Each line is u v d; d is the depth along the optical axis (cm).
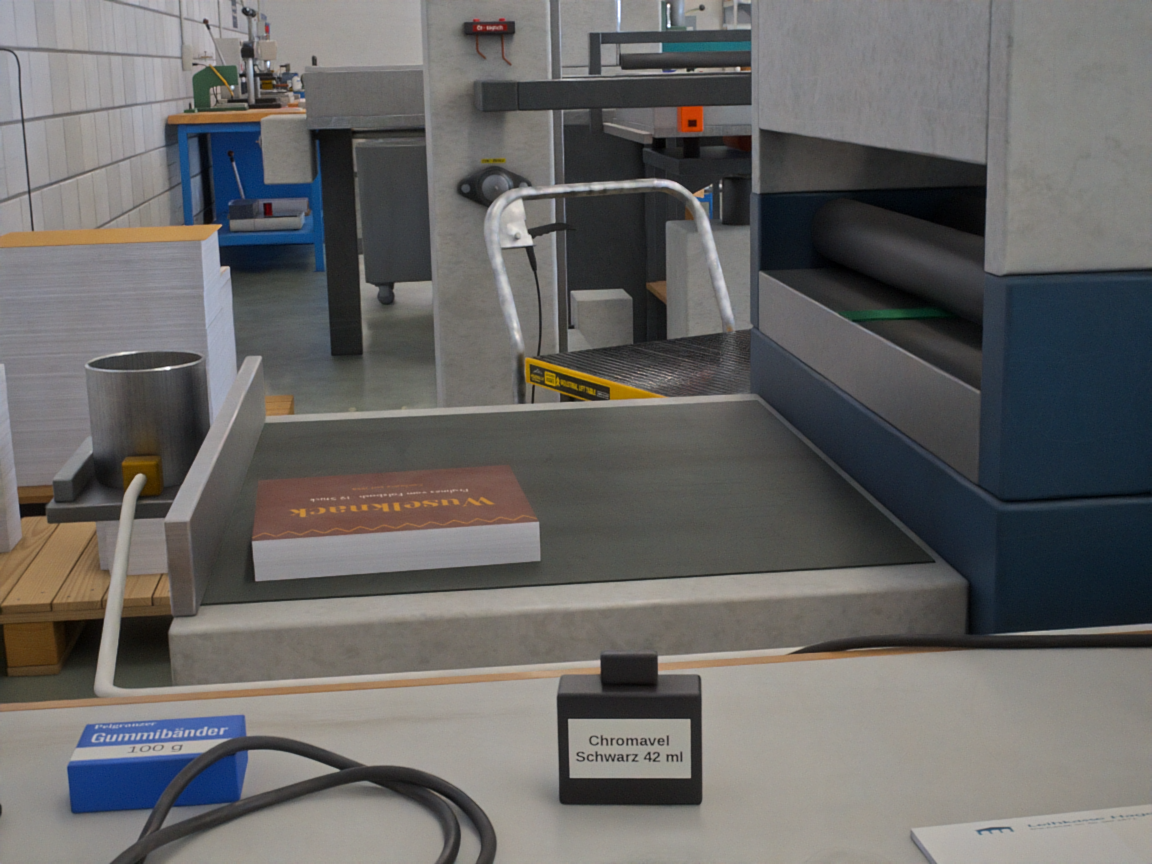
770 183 150.8
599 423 142.5
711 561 102.4
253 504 118.4
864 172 151.6
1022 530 93.1
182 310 364.6
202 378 136.1
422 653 94.6
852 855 62.3
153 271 362.0
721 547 105.3
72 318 362.1
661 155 429.3
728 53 466.9
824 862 61.8
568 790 66.9
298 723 76.2
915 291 123.8
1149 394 92.2
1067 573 94.0
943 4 97.9
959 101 96.0
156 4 832.8
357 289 603.9
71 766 66.8
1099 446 92.5
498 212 247.4
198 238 364.7
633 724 66.1
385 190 721.9
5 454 317.7
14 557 313.9
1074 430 92.1
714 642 96.6
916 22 103.1
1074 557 93.8
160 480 131.8
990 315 92.7
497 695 79.1
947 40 97.6
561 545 106.6
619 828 65.0
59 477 130.3
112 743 68.9
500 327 296.8
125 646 303.4
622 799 66.9
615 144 544.0
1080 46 88.4
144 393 132.2
